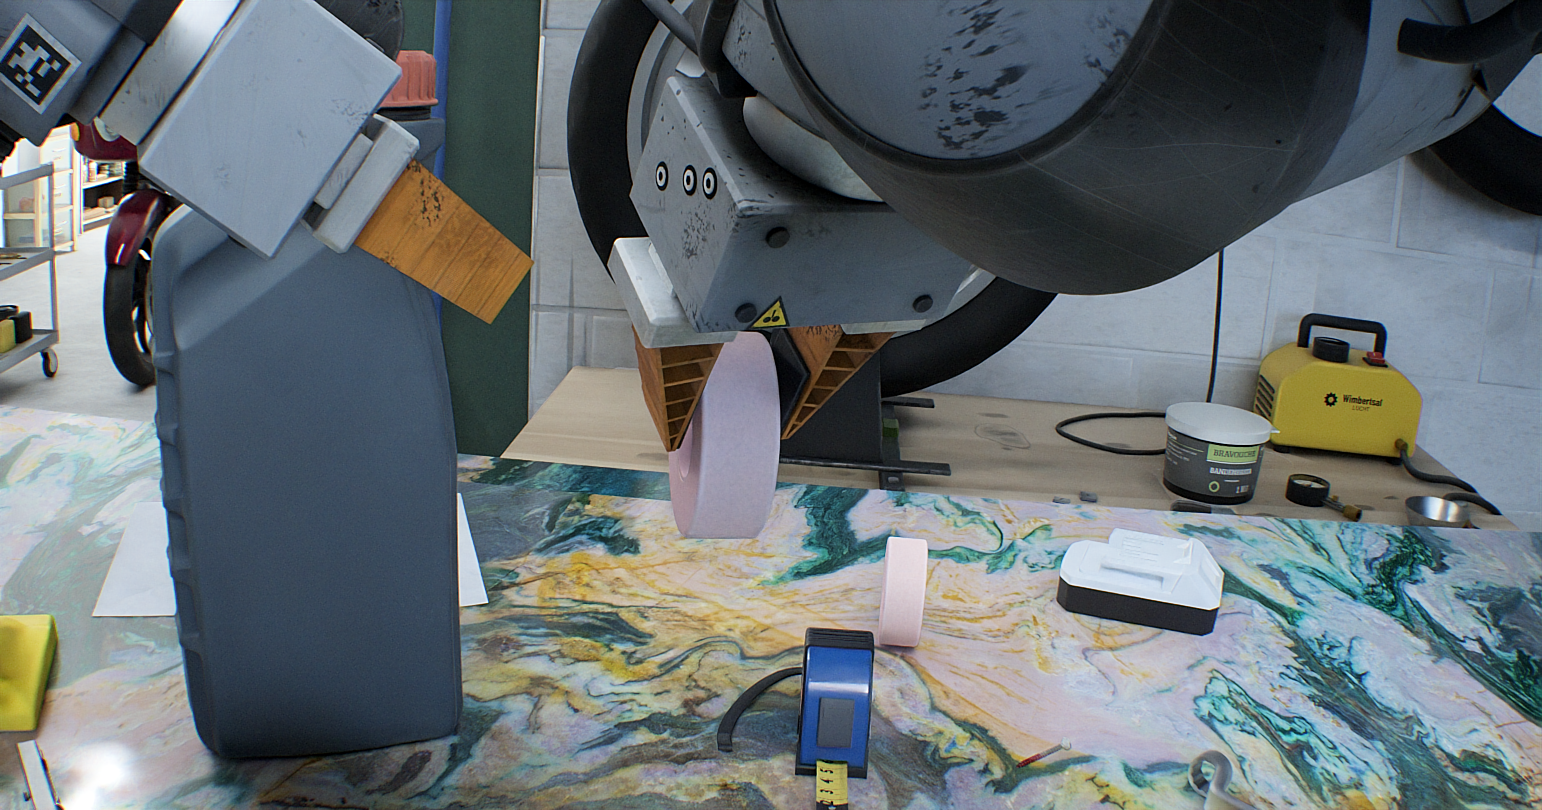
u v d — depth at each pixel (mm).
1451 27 150
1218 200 150
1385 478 1558
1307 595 912
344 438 581
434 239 338
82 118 287
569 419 1592
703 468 394
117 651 699
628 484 1071
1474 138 1489
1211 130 142
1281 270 1756
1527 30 138
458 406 1987
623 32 1382
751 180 320
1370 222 1727
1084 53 141
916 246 349
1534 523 1839
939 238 186
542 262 1815
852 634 680
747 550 950
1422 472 1541
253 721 597
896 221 337
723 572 907
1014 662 794
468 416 1991
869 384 1386
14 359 3713
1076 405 1812
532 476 1073
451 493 629
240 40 277
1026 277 182
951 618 854
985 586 910
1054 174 152
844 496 1077
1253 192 149
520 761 646
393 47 317
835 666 661
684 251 342
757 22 294
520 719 688
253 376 555
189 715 643
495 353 1960
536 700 710
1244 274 1761
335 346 568
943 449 1571
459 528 947
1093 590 858
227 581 574
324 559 592
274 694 598
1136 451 1593
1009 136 151
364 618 609
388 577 611
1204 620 833
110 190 7777
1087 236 161
